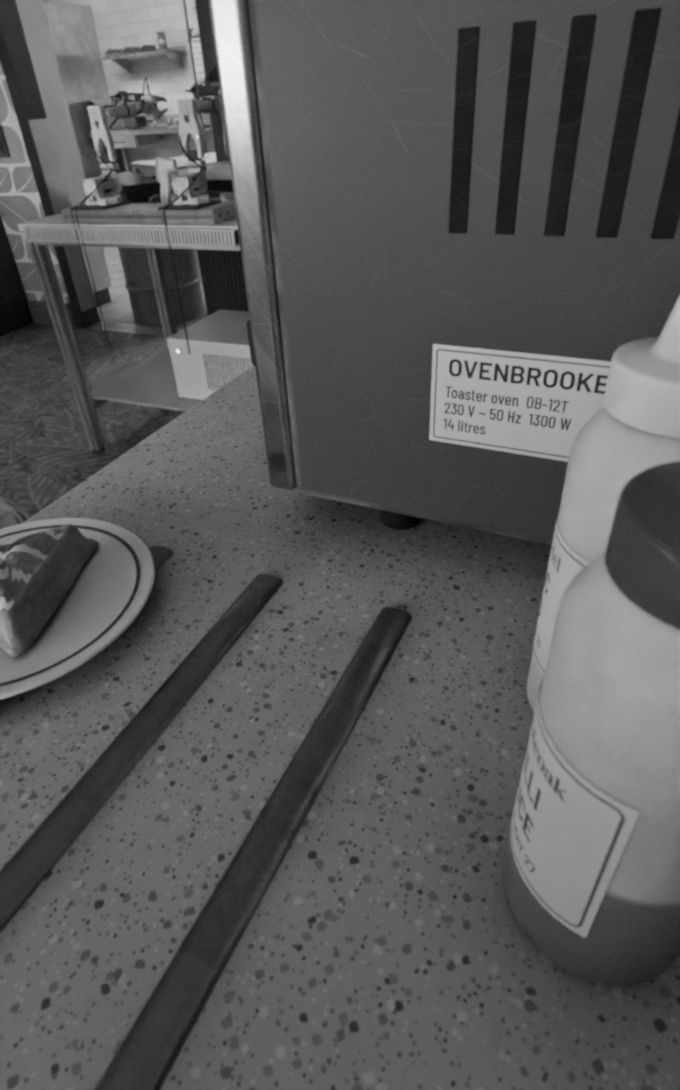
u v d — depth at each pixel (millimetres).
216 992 205
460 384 306
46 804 264
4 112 3411
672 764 133
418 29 235
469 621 337
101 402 2504
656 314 253
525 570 369
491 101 238
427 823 247
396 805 254
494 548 387
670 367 185
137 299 3873
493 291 276
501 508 335
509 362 290
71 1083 188
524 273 266
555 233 252
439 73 240
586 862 166
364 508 432
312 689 306
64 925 224
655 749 133
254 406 582
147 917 225
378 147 264
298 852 241
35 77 3345
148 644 338
